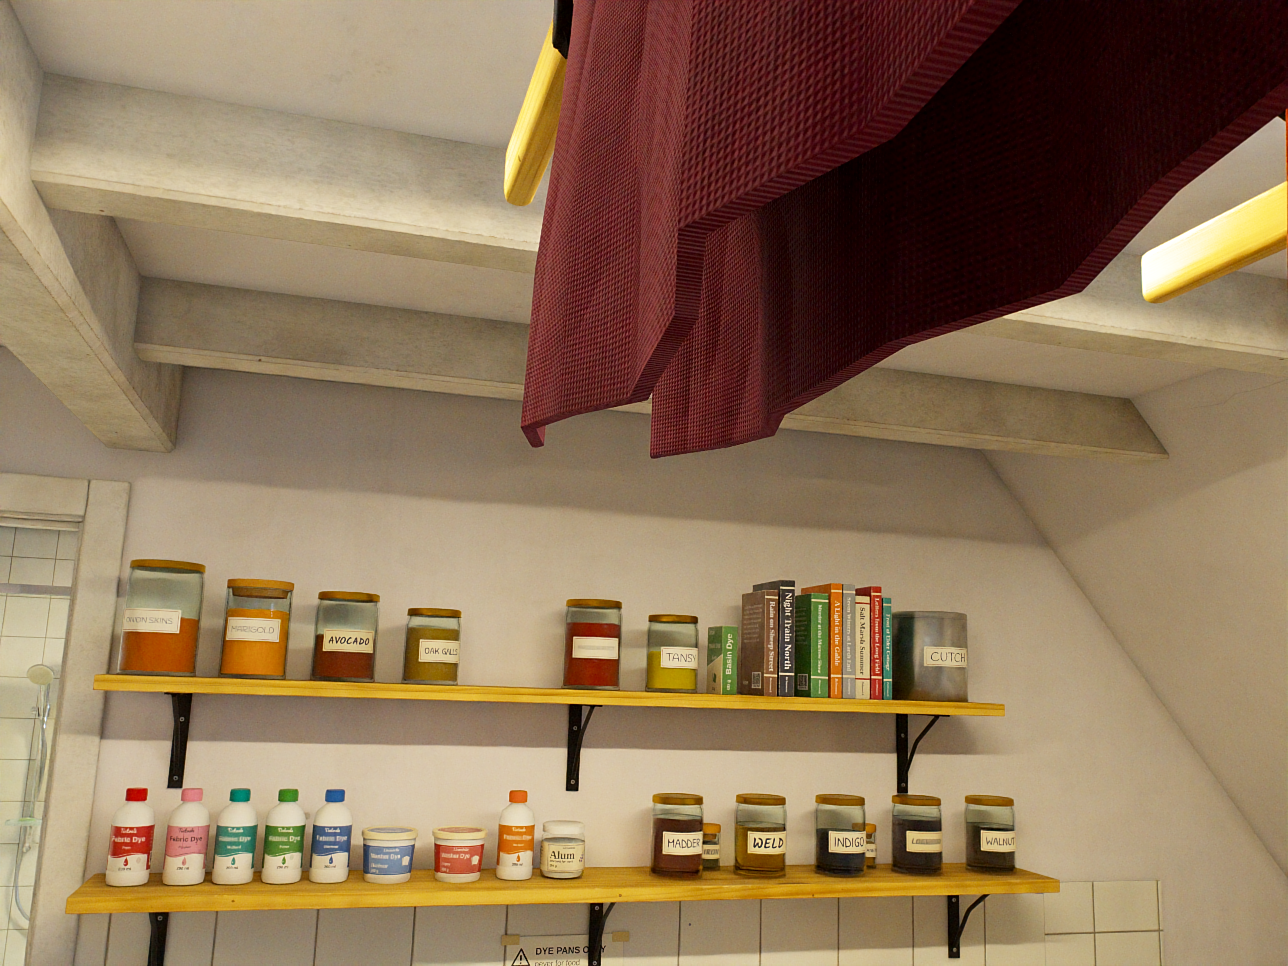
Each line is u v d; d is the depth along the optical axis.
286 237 1.005
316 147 0.968
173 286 1.396
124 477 1.747
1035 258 0.162
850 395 1.647
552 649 1.897
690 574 1.990
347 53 0.870
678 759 1.929
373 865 1.640
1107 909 2.112
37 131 0.904
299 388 1.846
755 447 2.066
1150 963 2.120
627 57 0.247
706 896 1.708
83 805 1.643
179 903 1.501
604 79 0.258
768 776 1.971
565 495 1.947
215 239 1.260
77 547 1.741
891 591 2.099
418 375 1.469
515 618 1.887
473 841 1.679
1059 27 0.160
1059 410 1.750
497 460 1.922
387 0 0.799
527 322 1.516
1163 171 0.128
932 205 0.178
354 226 0.975
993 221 0.168
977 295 0.169
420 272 1.341
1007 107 0.169
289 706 1.762
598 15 0.269
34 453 1.716
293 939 1.702
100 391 1.382
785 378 0.224
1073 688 2.179
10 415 1.714
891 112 0.117
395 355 1.462
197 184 0.934
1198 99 0.123
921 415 1.677
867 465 2.127
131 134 0.925
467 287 1.387
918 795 1.964
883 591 2.094
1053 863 2.105
